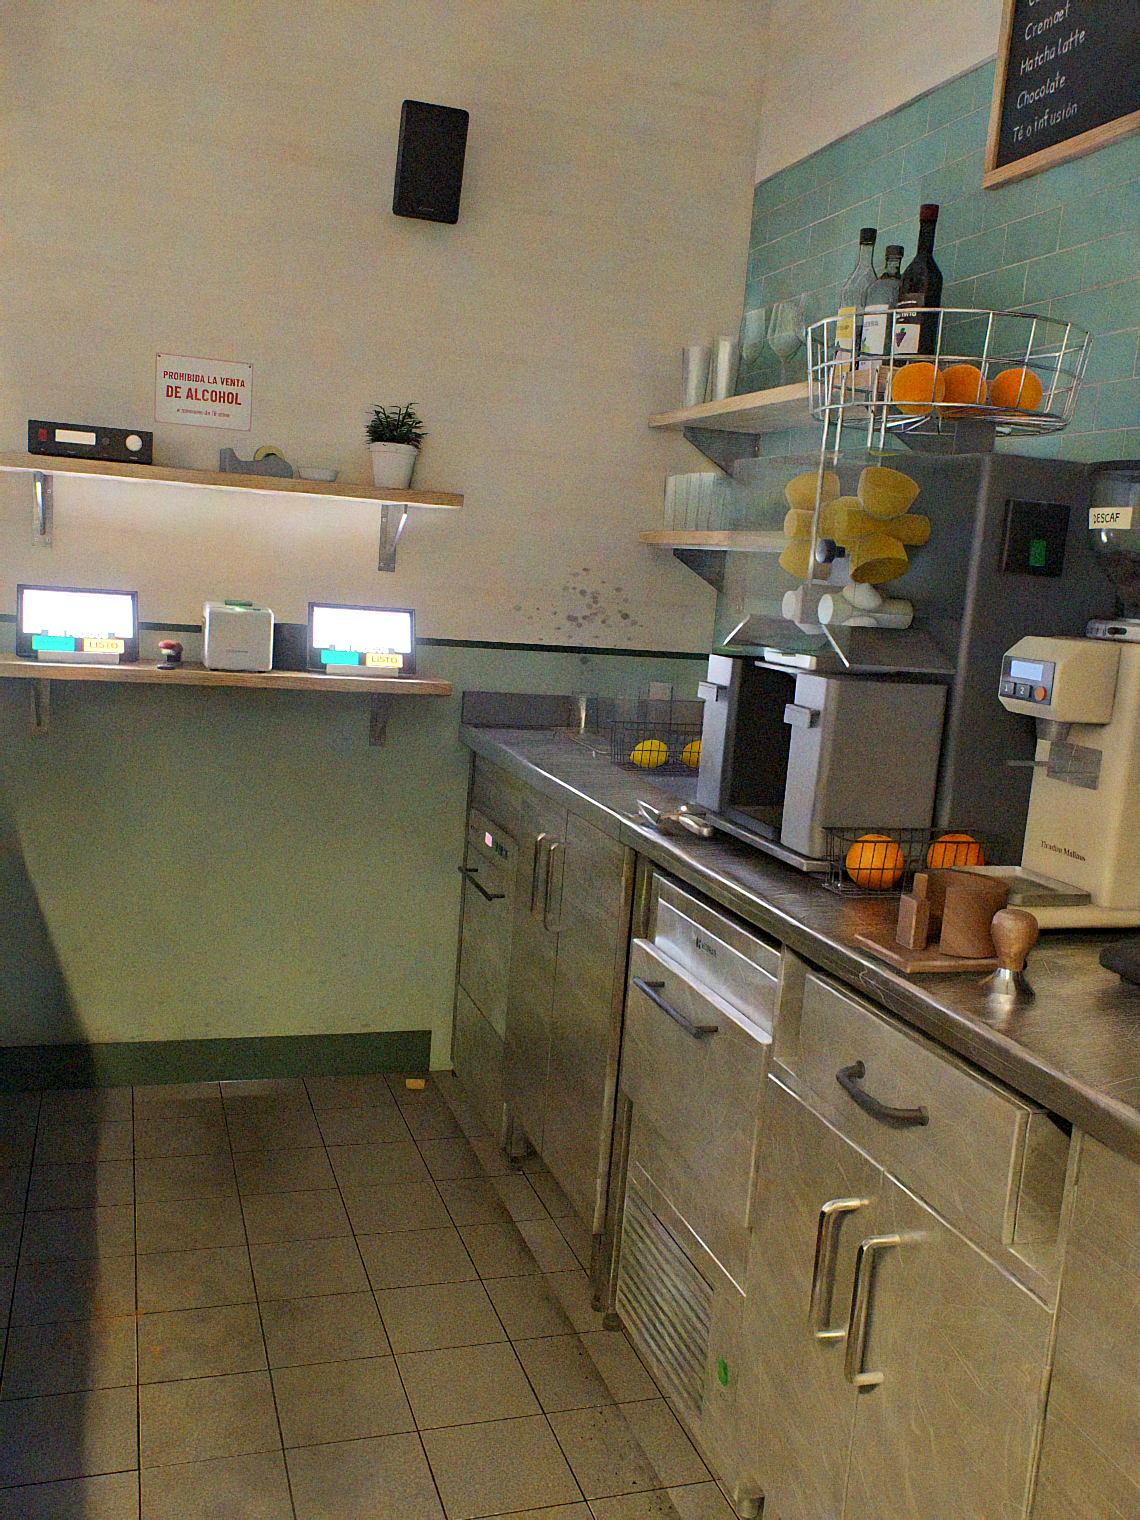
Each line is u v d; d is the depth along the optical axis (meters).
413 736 3.298
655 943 2.191
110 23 2.842
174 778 3.138
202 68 2.910
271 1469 1.935
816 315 3.019
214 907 3.217
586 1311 2.403
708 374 3.379
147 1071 3.225
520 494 3.281
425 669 3.280
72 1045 3.161
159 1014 3.219
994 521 1.852
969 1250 1.332
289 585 3.146
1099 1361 1.156
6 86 2.802
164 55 2.883
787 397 2.623
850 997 1.570
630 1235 2.300
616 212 3.239
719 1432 1.923
